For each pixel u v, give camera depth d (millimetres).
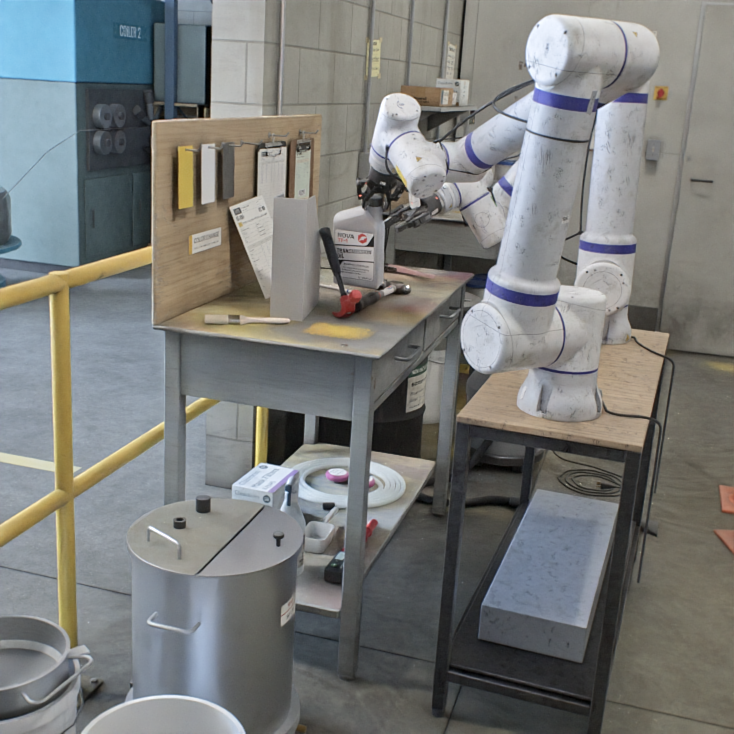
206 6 8713
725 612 3073
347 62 4161
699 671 2747
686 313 6146
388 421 3885
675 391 5368
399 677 2639
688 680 2701
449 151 2444
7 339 5628
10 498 3584
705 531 3643
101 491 3687
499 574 2695
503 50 6140
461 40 6252
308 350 2381
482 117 6278
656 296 6228
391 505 3223
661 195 6071
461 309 3414
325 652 2733
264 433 3560
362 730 2415
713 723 2521
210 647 2089
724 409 5103
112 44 7331
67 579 2399
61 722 1906
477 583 3164
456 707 2525
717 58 5742
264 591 2104
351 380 2398
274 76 3427
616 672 2719
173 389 2546
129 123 7672
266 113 3403
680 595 3162
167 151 2419
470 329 2192
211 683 2113
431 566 3258
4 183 7339
